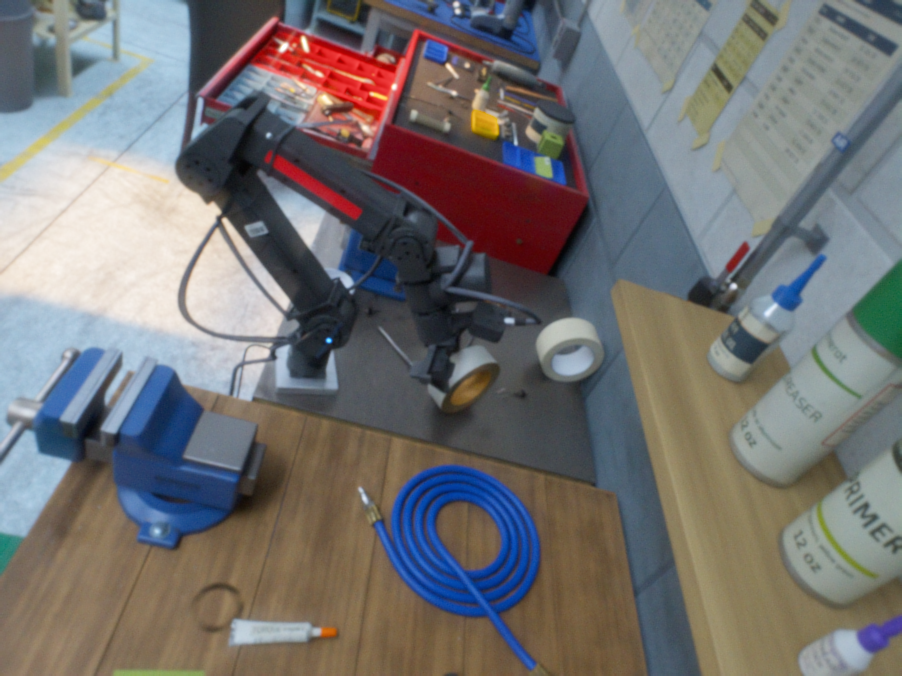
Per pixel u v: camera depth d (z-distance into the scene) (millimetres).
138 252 2194
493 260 1363
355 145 1458
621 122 1375
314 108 1521
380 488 787
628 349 597
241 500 710
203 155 680
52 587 579
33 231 2090
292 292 815
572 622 745
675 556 438
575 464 1007
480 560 763
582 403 1122
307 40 1723
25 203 2171
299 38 1720
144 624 585
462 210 1363
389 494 785
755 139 846
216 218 749
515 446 989
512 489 860
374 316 1094
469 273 778
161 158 2640
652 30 1342
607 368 1100
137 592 603
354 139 1417
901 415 522
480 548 775
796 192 736
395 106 1316
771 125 819
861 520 395
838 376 439
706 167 959
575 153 1488
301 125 1344
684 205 993
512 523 806
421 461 840
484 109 1540
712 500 468
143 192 2438
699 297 770
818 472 541
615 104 1448
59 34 2544
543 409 1074
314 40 1722
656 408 525
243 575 651
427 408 982
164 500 678
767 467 495
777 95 824
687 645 695
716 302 735
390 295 1140
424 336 852
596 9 1845
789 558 440
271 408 816
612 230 1252
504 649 692
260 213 744
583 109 1684
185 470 619
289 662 606
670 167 1079
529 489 871
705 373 591
